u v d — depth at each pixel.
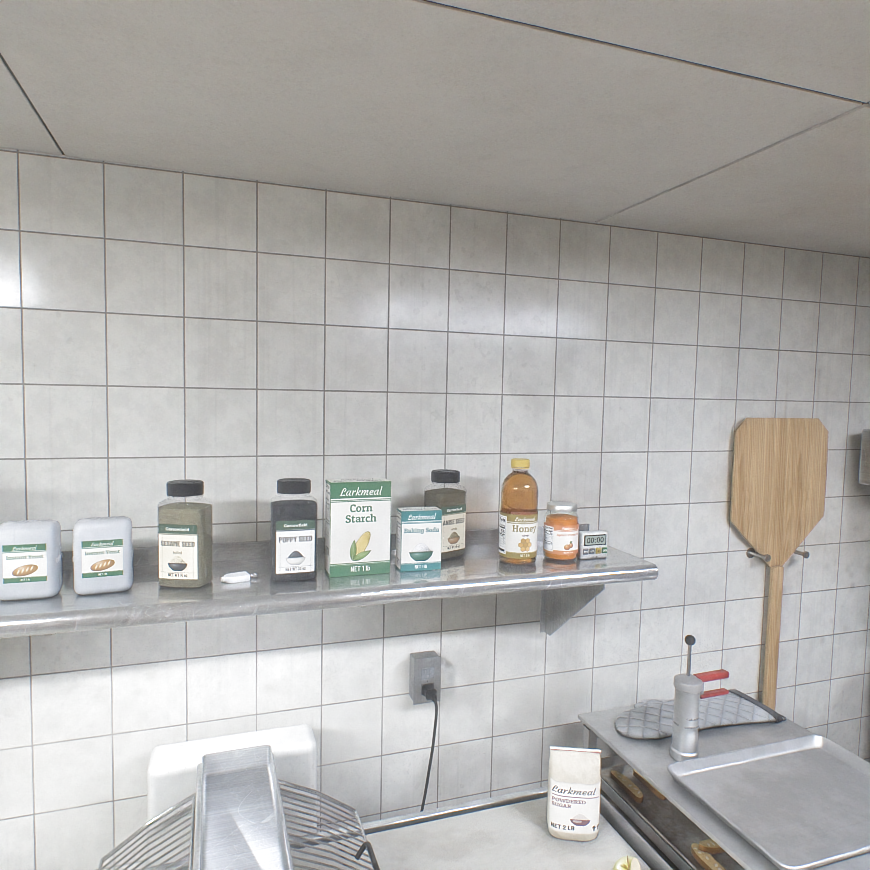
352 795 1.577
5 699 1.315
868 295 2.014
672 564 1.843
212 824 1.109
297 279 1.442
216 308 1.391
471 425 1.607
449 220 1.548
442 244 1.547
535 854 1.339
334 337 1.479
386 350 1.521
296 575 1.273
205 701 1.445
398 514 1.378
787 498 1.931
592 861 1.323
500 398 1.627
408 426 1.553
